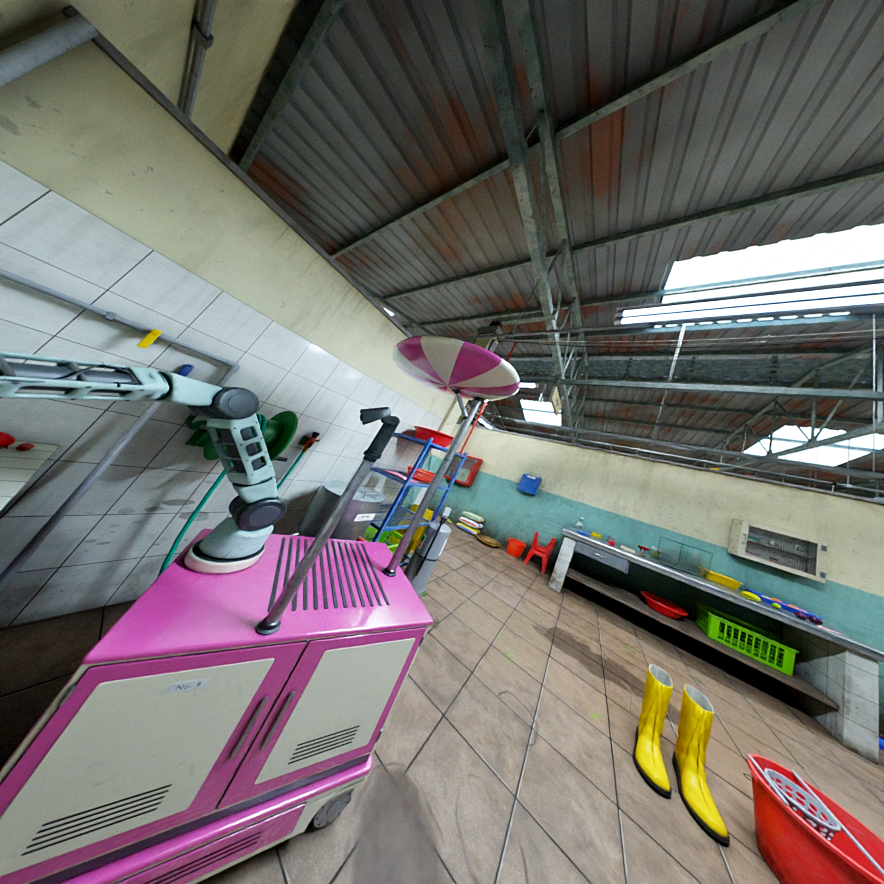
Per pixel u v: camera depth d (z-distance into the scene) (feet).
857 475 6.938
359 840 1.917
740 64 4.172
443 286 12.085
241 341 3.481
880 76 4.029
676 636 7.546
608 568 9.327
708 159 5.521
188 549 2.299
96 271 2.447
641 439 9.800
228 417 1.923
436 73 4.937
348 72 5.199
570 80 4.681
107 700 1.297
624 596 7.812
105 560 3.001
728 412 17.929
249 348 3.574
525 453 13.173
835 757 4.481
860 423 14.662
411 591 2.752
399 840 1.978
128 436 2.665
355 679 1.985
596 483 10.886
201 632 1.570
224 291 3.228
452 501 13.890
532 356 20.213
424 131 5.969
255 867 1.678
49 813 1.209
